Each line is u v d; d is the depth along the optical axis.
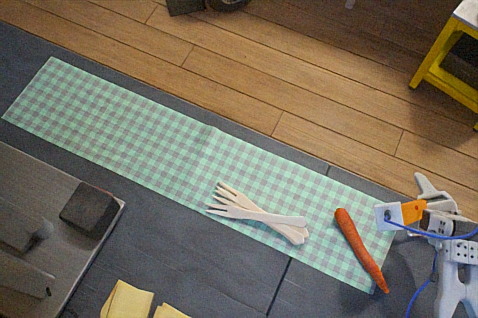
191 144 0.896
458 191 1.805
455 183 1.820
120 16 2.160
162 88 1.993
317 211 0.841
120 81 0.957
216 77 2.020
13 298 0.746
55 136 0.900
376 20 2.168
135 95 0.942
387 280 0.790
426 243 0.819
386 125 1.927
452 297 0.528
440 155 1.871
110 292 0.764
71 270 0.766
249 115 1.940
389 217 0.591
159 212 0.837
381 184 1.818
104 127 0.909
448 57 1.806
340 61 2.064
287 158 0.887
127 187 0.857
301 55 2.076
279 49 2.089
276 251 0.810
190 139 0.900
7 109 0.926
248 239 0.818
